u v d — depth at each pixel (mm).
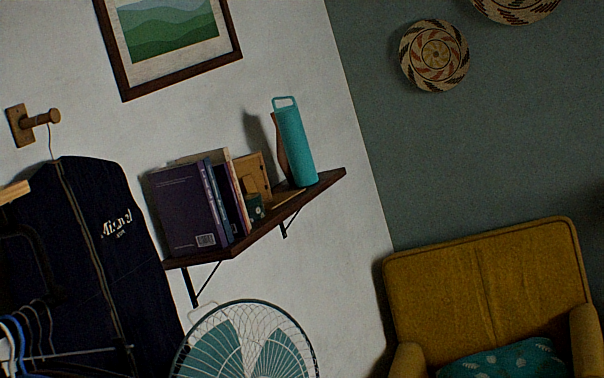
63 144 2467
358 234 3850
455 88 3847
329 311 3537
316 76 3770
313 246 3517
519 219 3891
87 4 2641
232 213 2727
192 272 2857
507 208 3897
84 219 2353
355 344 3668
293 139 3138
